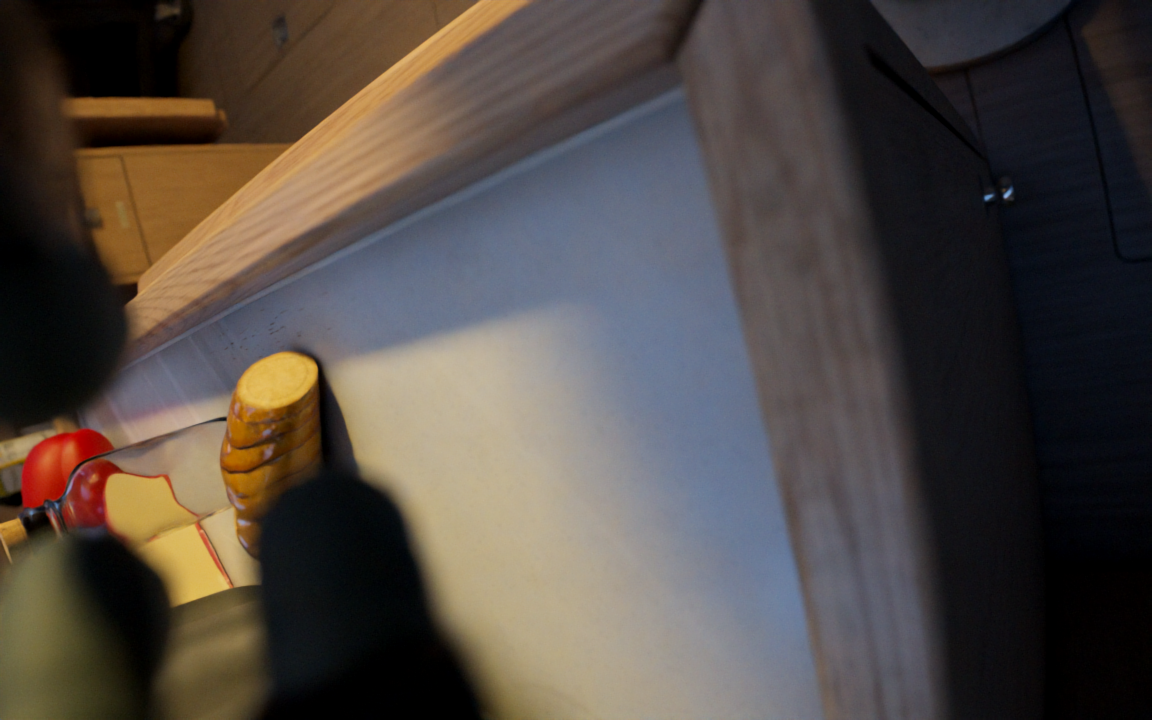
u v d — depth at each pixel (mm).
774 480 122
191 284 216
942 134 230
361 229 163
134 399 361
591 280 135
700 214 116
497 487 174
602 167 126
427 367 178
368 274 183
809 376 92
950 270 175
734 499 129
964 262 218
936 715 94
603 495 150
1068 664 652
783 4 80
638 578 151
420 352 178
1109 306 739
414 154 129
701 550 137
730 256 96
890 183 96
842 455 92
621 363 137
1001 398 295
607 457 146
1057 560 853
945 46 738
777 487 122
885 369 86
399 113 129
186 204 1230
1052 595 784
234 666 165
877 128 95
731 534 132
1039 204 760
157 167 1189
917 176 146
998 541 207
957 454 139
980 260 297
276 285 213
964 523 138
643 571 149
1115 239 716
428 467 191
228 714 148
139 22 1744
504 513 175
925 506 90
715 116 90
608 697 170
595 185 128
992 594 178
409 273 171
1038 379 815
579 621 168
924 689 94
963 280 205
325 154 148
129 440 394
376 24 1390
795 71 82
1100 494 798
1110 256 724
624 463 144
